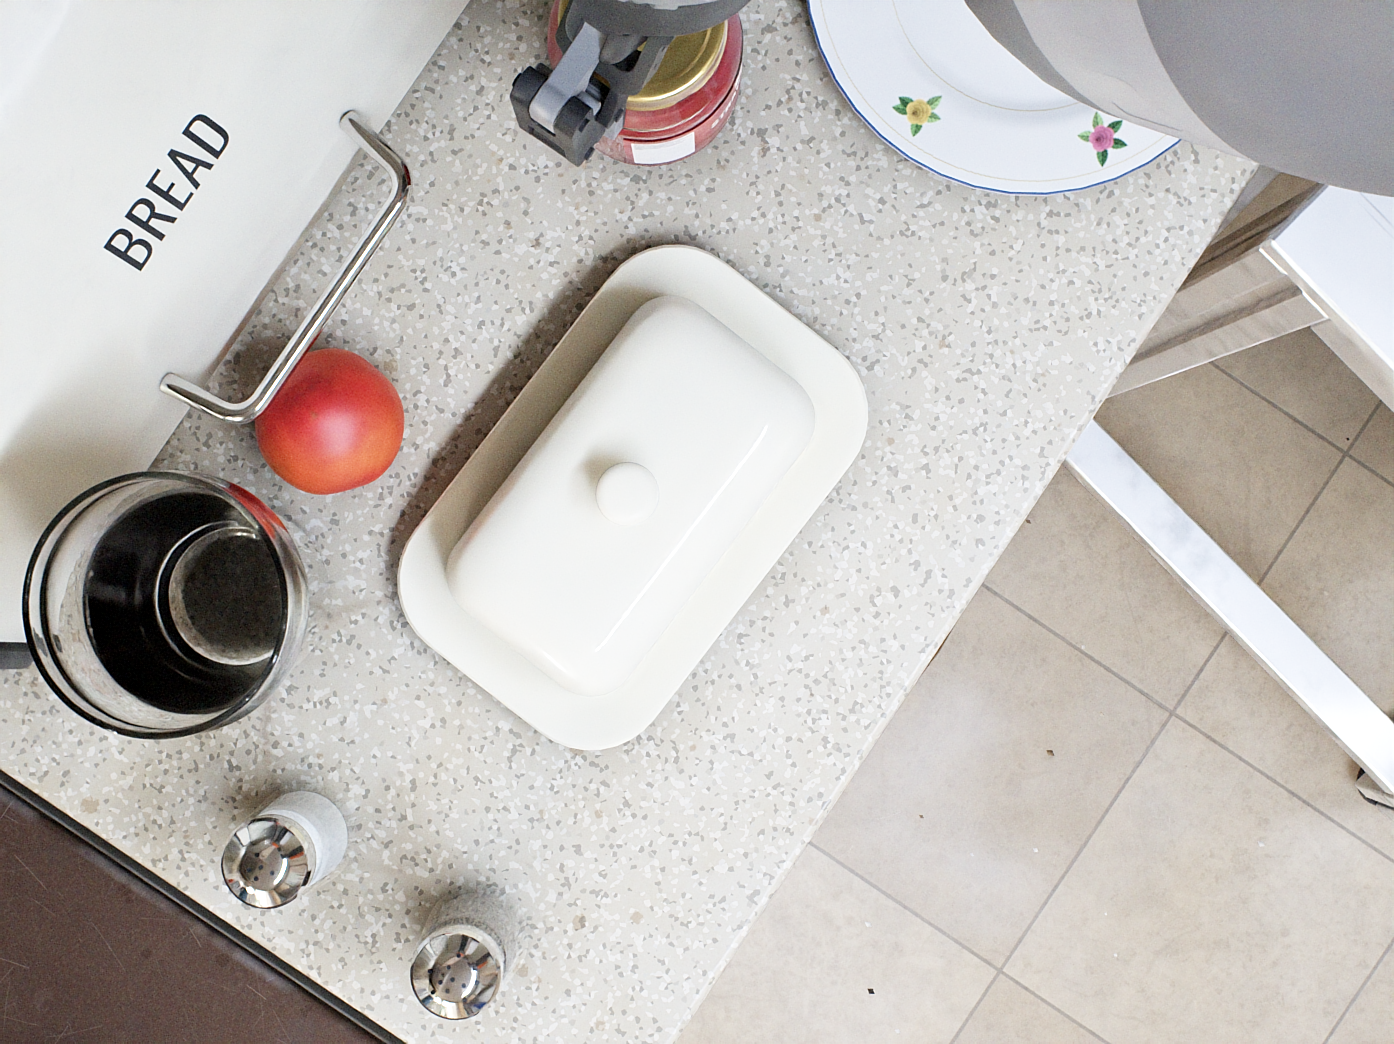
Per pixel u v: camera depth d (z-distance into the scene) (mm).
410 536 879
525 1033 894
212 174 799
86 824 895
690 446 831
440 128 891
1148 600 1800
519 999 894
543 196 891
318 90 817
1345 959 1801
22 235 760
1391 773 1662
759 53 890
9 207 754
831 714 892
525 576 831
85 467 833
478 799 893
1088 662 1801
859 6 875
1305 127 346
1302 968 1802
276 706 894
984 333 890
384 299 892
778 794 893
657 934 893
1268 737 1800
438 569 884
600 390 833
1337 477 1798
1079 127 876
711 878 893
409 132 891
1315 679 1661
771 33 890
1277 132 351
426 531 877
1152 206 890
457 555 842
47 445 808
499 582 832
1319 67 332
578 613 831
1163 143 874
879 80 875
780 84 890
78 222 770
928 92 876
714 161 891
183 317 830
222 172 802
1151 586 1800
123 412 833
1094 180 874
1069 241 890
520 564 831
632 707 881
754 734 892
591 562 831
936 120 875
